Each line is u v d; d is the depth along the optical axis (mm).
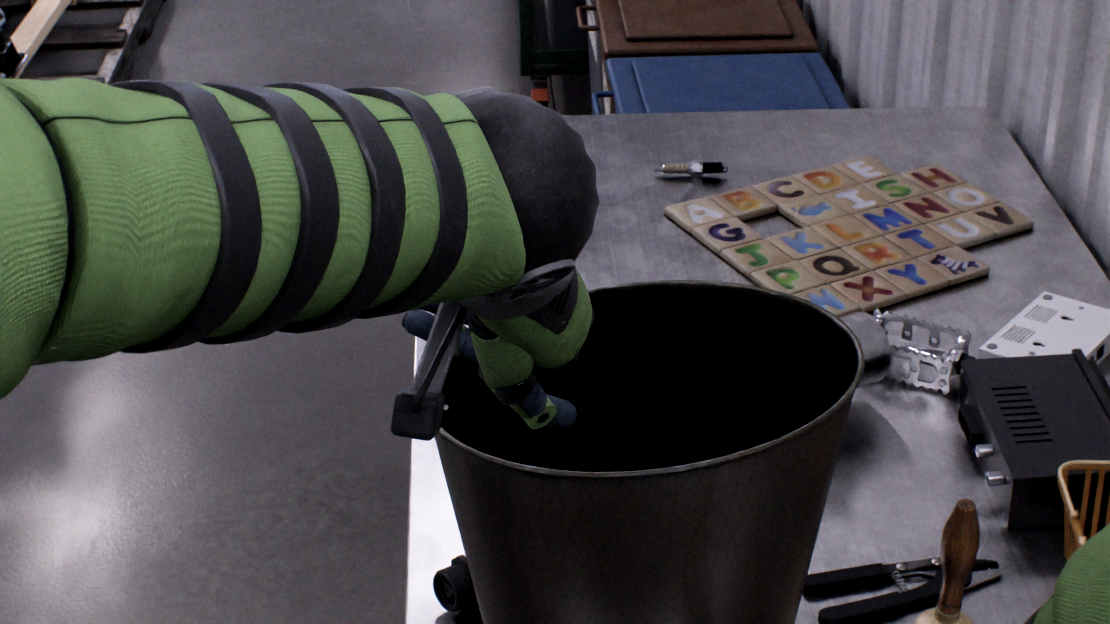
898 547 1338
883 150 1986
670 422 1145
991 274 1724
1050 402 1422
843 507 1384
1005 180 1915
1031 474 1334
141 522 2851
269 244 488
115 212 434
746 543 975
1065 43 1849
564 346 808
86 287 430
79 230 427
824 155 1974
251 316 505
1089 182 1832
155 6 4909
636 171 1938
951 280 1698
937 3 2374
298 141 503
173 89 477
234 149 479
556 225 628
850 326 1478
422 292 572
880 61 2725
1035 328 1590
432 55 4683
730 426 1136
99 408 3156
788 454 958
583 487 925
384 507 2888
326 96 537
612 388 1128
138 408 3156
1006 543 1340
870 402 1520
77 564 2751
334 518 2861
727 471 937
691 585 974
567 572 963
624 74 2918
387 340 3365
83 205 426
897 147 1993
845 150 1986
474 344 800
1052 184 1925
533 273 635
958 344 1548
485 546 985
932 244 1763
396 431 685
